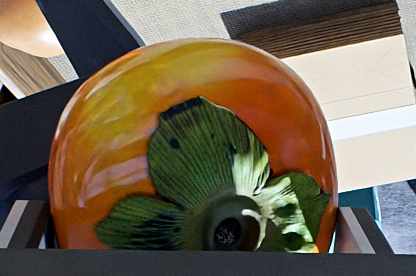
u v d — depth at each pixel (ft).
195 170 0.705
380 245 0.742
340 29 2.027
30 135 0.929
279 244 0.764
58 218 0.743
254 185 0.736
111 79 0.720
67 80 2.160
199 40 0.751
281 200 0.750
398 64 2.092
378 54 2.050
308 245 0.774
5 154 0.902
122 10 1.959
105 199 0.710
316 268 0.603
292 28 2.052
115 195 0.708
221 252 0.612
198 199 0.722
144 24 2.009
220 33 2.066
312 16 2.047
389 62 2.082
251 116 0.723
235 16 2.019
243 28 2.059
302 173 0.748
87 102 0.719
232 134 0.710
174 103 0.705
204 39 0.755
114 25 1.122
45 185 0.926
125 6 1.948
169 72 0.714
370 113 2.264
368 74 2.116
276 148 0.735
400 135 2.377
